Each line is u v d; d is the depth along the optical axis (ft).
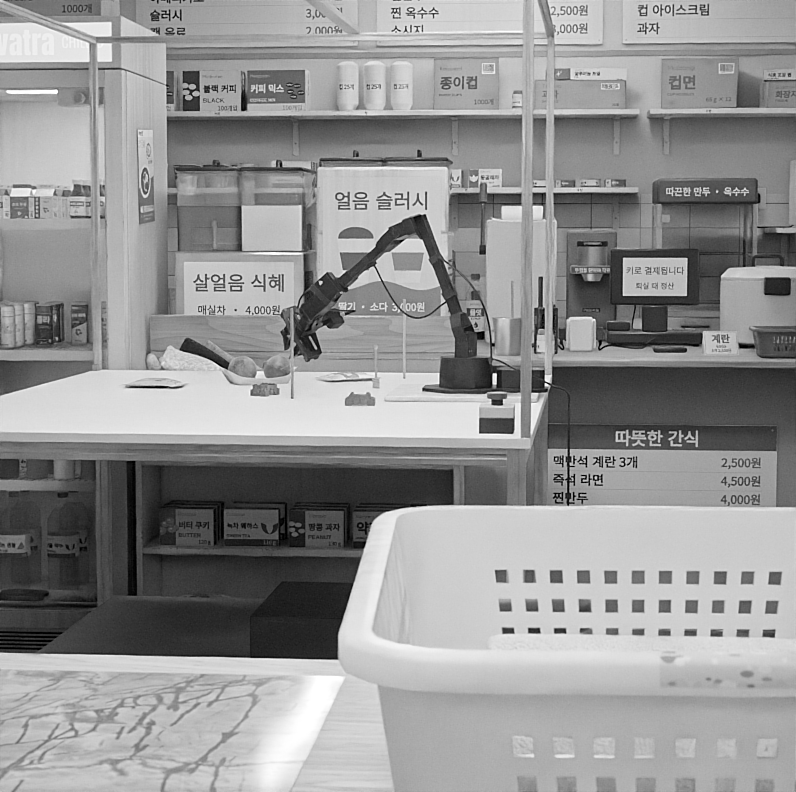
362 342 17.851
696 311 22.880
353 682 3.974
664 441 17.672
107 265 17.145
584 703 2.497
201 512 17.413
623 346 18.245
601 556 3.751
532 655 2.458
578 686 2.441
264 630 13.105
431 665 2.454
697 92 23.488
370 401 13.510
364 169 18.120
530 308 11.341
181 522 17.443
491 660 2.448
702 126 24.227
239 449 11.657
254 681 3.973
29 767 3.334
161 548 17.348
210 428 11.973
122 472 17.300
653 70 24.222
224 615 16.285
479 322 23.659
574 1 24.193
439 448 11.512
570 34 24.234
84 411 13.106
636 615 3.741
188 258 18.349
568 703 2.498
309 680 3.982
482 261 24.630
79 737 3.532
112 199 17.088
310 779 3.269
